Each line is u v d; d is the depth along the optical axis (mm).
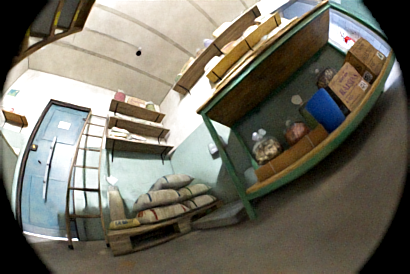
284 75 852
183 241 515
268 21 917
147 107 2252
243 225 478
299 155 481
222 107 958
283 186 835
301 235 161
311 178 516
